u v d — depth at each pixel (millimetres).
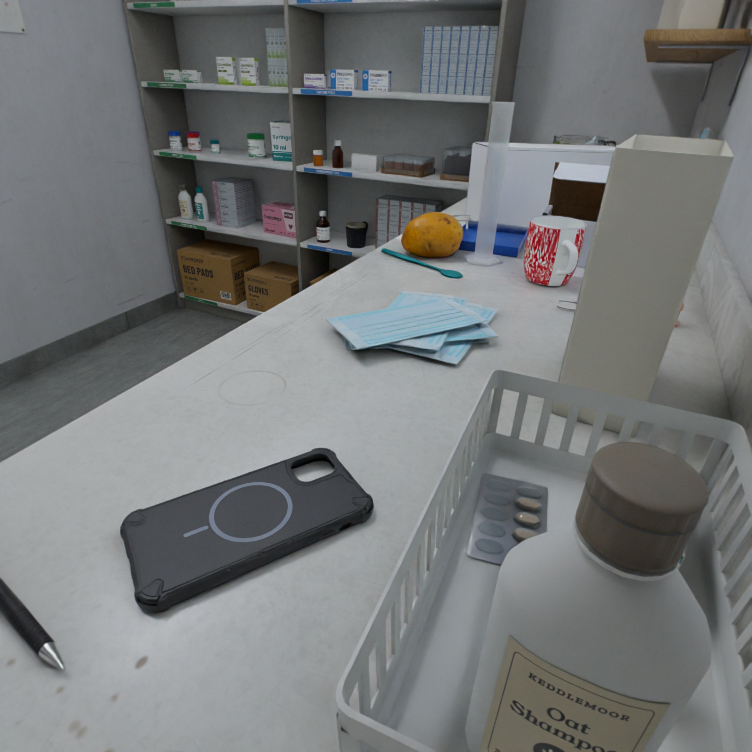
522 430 457
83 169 2267
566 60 1864
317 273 2594
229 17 2316
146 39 2341
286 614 292
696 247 366
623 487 140
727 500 321
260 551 317
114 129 2355
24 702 247
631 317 408
